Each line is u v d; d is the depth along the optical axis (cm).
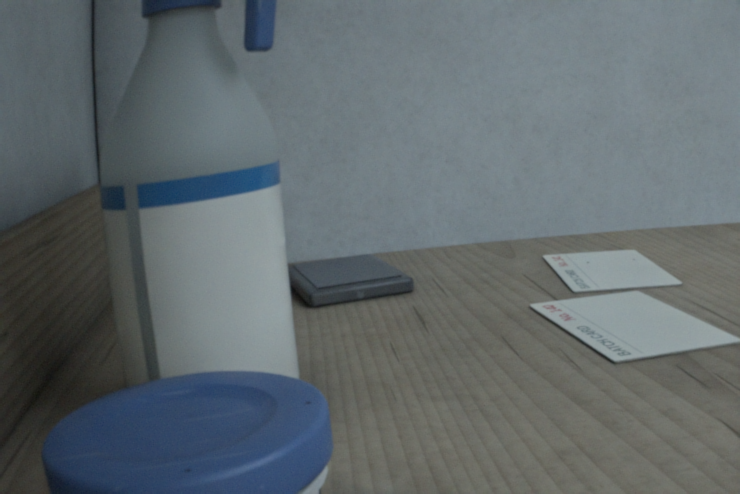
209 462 18.8
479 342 47.8
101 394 40.6
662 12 82.9
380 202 79.2
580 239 77.1
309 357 45.9
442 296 58.2
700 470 31.7
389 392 40.4
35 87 48.9
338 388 41.1
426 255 72.2
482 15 77.4
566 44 80.8
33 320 40.4
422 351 46.5
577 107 82.9
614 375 42.1
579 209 85.8
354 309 55.6
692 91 86.2
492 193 82.5
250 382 24.2
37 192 50.0
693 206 89.7
